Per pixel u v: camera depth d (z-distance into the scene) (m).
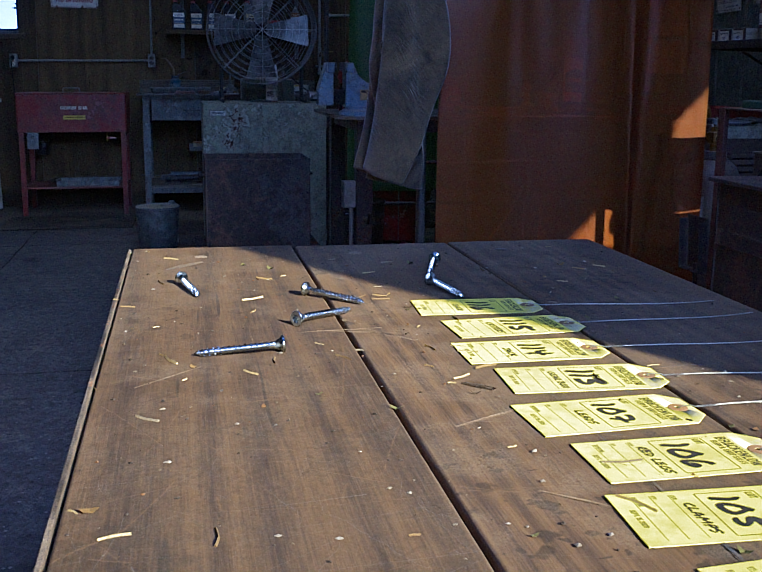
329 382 0.715
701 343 0.825
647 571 0.445
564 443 0.602
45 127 7.200
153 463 0.563
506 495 0.526
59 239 6.314
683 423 0.633
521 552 0.463
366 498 0.520
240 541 0.470
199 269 1.118
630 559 0.456
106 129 7.286
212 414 0.646
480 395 0.691
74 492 0.522
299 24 5.387
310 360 0.769
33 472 2.640
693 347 0.817
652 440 0.603
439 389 0.703
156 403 0.666
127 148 7.809
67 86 7.703
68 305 4.536
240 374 0.732
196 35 7.808
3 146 7.706
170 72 7.830
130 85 7.793
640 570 0.446
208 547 0.464
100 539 0.469
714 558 0.457
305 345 0.811
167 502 0.512
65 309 4.459
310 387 0.703
